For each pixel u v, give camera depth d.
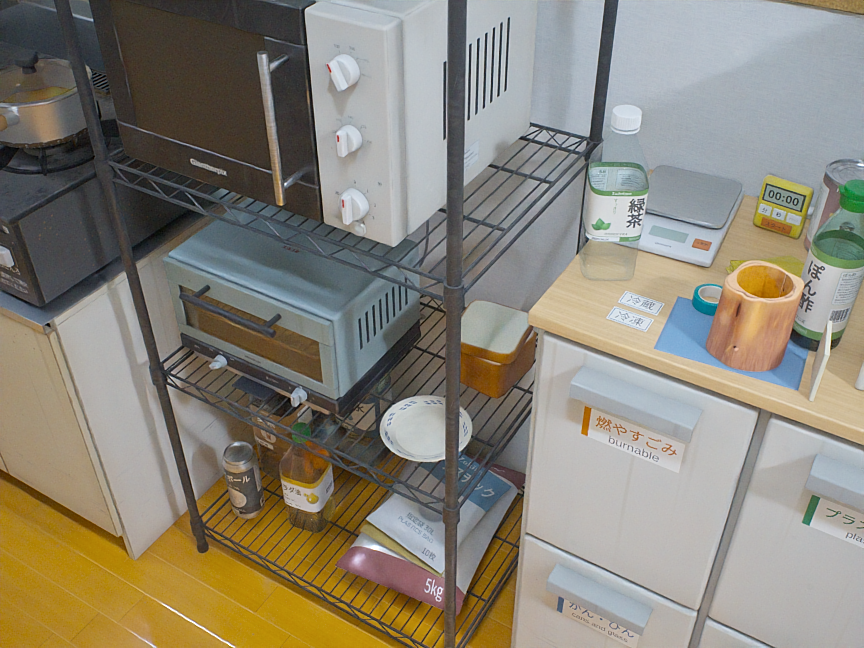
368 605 1.783
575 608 1.399
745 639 1.237
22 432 1.759
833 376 1.015
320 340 1.354
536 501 1.307
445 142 1.137
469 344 1.470
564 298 1.127
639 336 1.070
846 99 1.192
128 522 1.807
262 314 1.395
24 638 1.731
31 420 1.703
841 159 1.165
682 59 1.278
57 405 1.604
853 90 1.182
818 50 1.177
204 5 1.060
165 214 1.645
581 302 1.121
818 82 1.199
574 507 1.270
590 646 1.434
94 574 1.842
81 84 1.243
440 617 1.762
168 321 1.715
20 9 1.956
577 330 1.082
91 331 1.553
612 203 1.079
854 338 1.065
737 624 1.226
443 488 1.739
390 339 1.508
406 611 1.773
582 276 1.162
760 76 1.234
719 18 1.221
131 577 1.836
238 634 1.736
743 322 0.988
